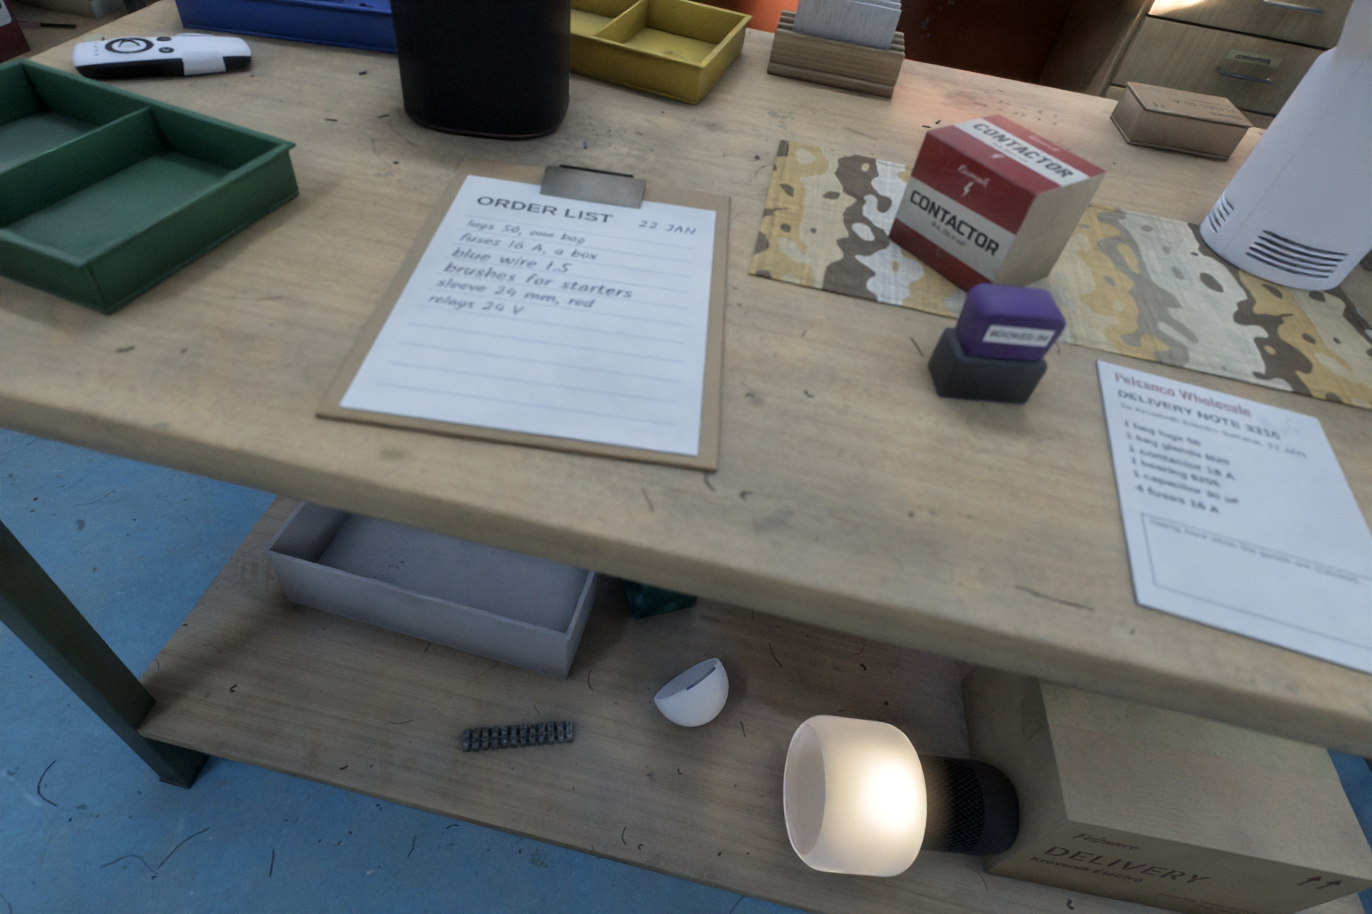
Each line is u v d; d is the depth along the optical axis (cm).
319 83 69.8
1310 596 40.9
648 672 103.3
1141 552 41.6
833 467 43.7
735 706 101.4
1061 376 52.2
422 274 50.9
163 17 75.9
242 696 94.9
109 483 136.8
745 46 89.2
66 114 59.7
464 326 47.7
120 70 64.9
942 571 39.4
